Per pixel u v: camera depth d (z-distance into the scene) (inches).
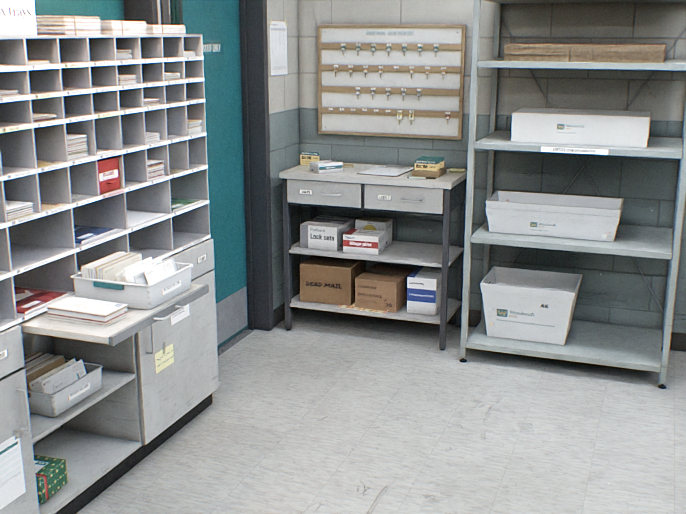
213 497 122.92
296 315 201.39
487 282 176.95
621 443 139.25
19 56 99.08
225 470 130.46
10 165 103.31
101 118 117.86
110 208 120.94
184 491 124.50
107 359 127.40
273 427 144.61
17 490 103.15
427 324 195.41
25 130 101.30
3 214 98.04
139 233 134.28
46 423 110.23
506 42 176.61
